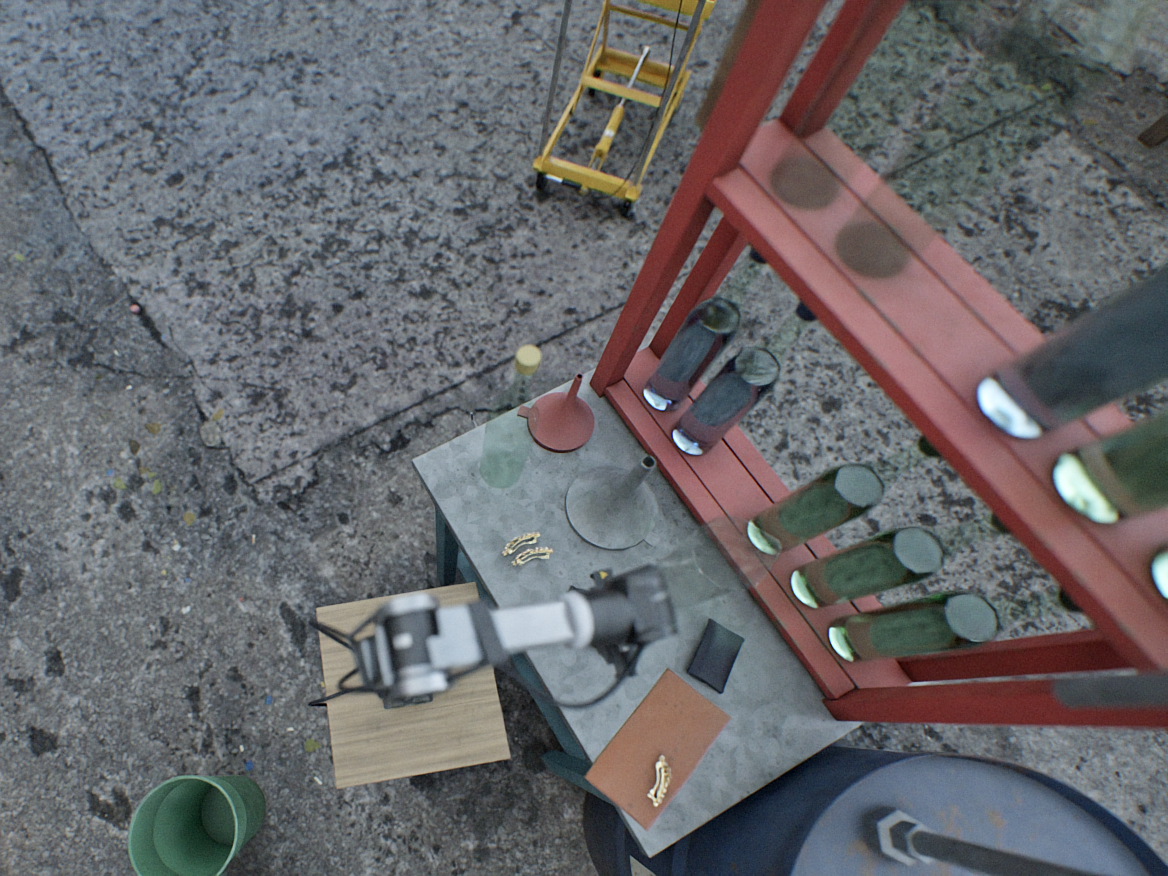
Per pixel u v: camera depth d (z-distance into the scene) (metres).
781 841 0.683
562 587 0.850
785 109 0.563
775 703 0.797
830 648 0.783
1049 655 0.589
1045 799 0.666
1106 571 0.434
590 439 0.919
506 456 0.913
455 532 0.878
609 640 0.475
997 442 0.466
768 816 0.738
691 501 0.848
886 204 0.539
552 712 1.370
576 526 0.863
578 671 0.814
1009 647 0.631
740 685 0.805
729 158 0.538
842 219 0.534
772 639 0.822
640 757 0.777
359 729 0.834
